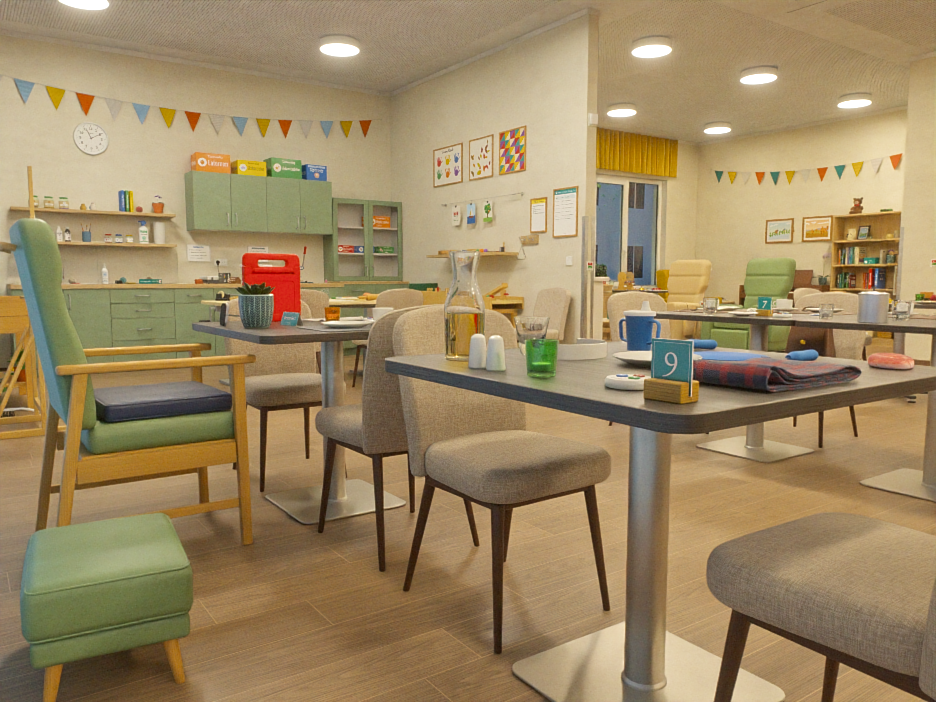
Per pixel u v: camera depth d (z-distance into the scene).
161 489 3.265
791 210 11.502
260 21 6.760
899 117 10.120
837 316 3.631
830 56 7.823
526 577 2.305
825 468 3.628
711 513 2.933
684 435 4.389
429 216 8.762
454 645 1.878
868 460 3.787
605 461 1.990
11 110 7.082
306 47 7.521
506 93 7.427
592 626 1.981
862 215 10.395
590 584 2.253
